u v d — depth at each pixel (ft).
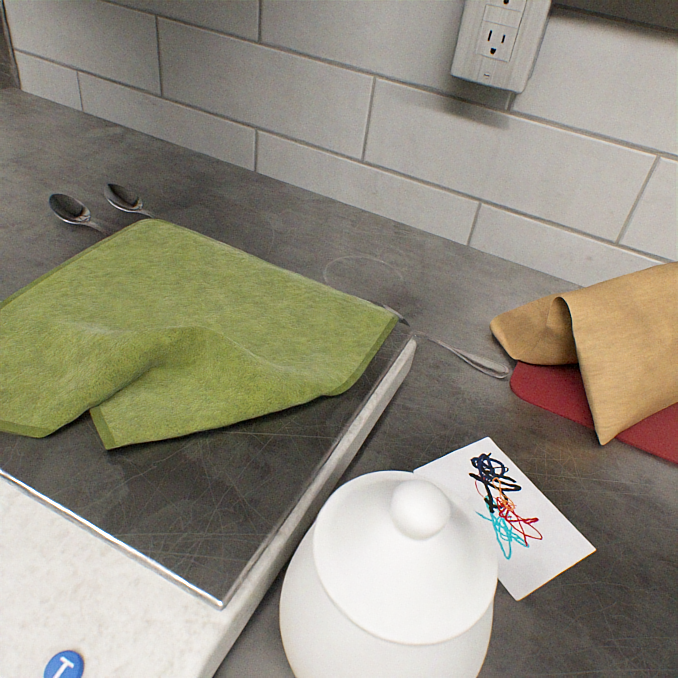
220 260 1.566
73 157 2.313
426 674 0.767
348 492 0.883
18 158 2.248
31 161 2.243
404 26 1.965
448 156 2.134
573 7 1.726
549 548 1.212
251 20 2.198
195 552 0.933
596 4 1.697
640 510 1.325
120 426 1.075
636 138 1.832
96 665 0.849
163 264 1.519
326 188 2.441
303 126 2.336
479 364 1.631
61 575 0.928
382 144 2.225
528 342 1.730
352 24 2.039
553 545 1.220
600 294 1.477
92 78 2.695
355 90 2.160
